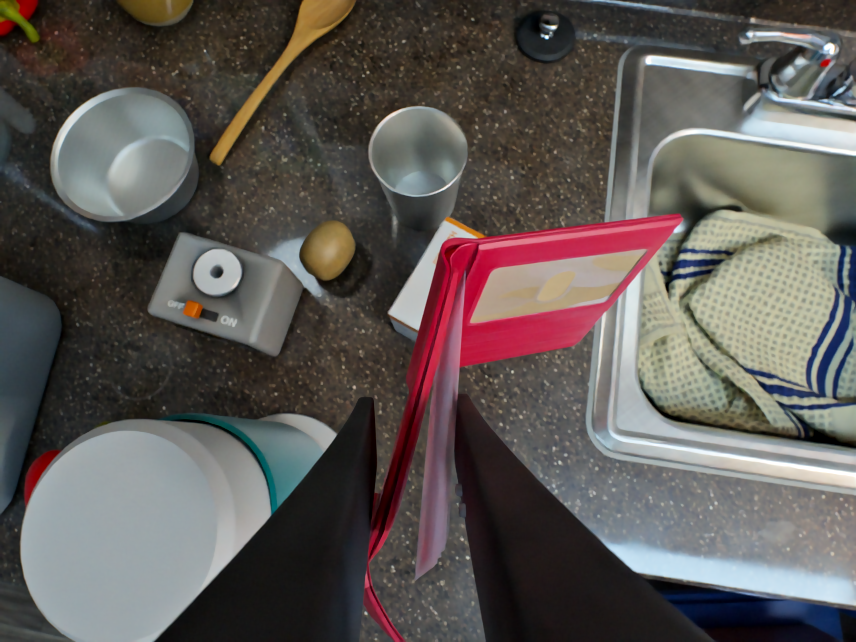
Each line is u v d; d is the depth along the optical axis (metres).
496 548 0.071
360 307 0.472
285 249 0.486
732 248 0.620
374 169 0.405
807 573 0.416
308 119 0.513
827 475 0.426
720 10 0.520
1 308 0.402
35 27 0.546
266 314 0.406
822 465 0.427
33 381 0.445
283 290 0.426
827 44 0.425
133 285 0.482
